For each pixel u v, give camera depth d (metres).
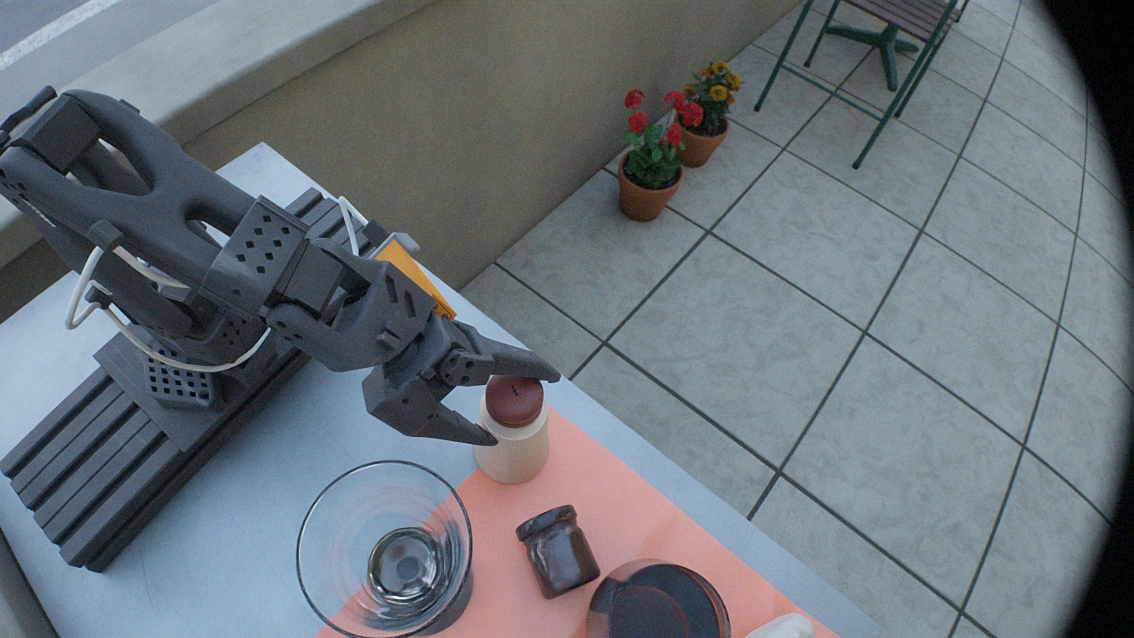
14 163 0.205
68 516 0.374
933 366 1.376
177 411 0.412
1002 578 1.098
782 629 0.335
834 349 1.399
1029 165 1.806
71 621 0.372
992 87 2.054
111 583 0.388
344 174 0.900
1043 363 1.380
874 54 2.112
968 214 1.661
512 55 1.041
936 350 1.400
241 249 0.248
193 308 0.314
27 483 0.385
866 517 1.180
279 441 0.449
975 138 1.864
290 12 0.700
